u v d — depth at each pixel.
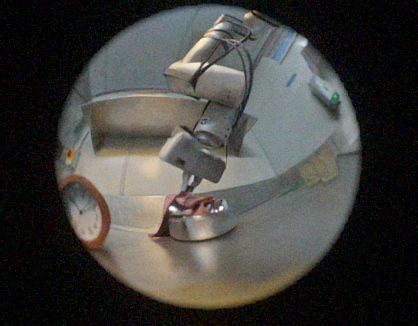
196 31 0.497
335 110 0.212
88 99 0.289
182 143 0.184
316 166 0.437
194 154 0.214
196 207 0.263
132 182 0.387
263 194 0.603
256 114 1.053
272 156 0.882
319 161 0.412
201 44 0.141
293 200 0.196
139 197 0.349
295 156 0.641
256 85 0.968
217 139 0.236
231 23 0.105
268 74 0.751
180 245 0.128
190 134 0.212
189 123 0.582
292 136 0.660
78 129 0.299
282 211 0.162
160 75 0.977
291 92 0.573
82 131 0.326
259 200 0.562
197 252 0.095
